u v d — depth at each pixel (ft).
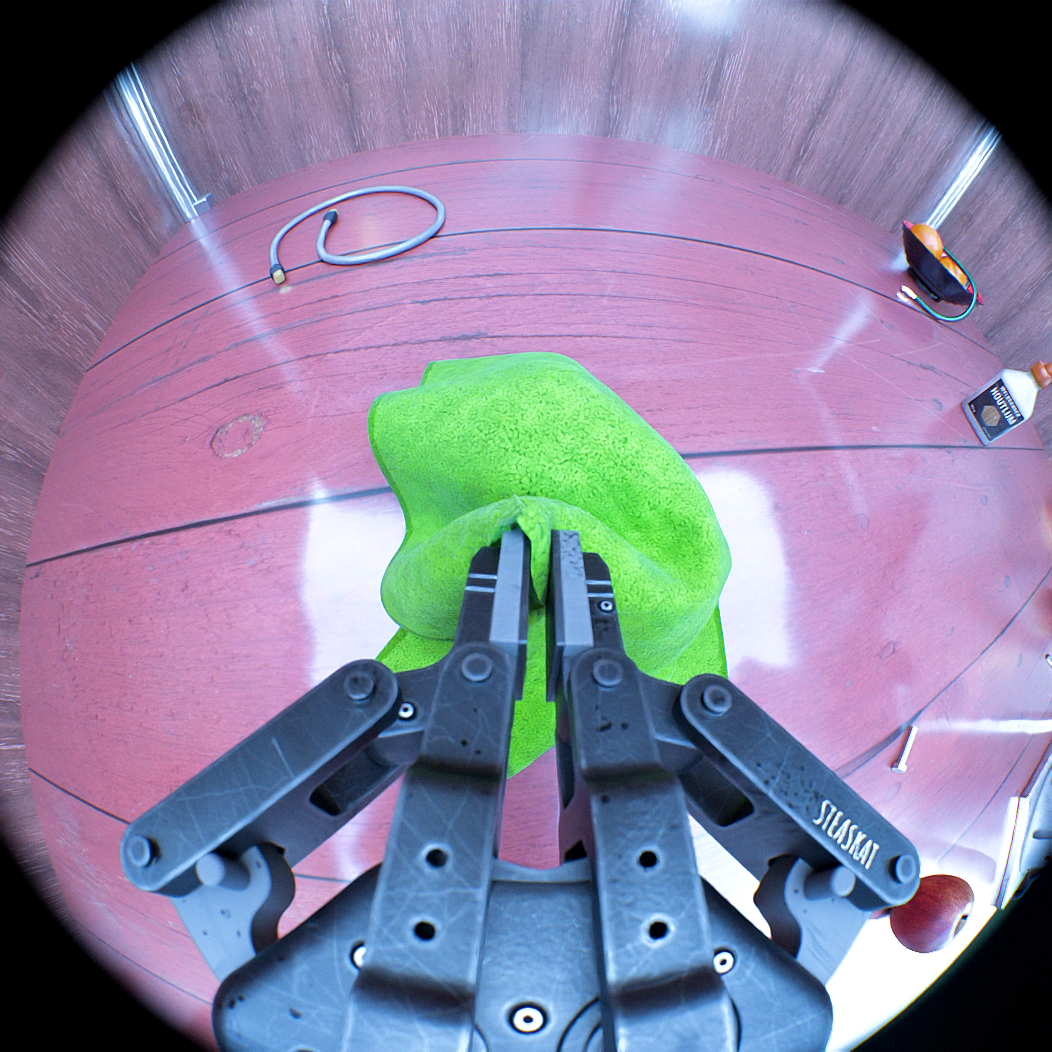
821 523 0.638
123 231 0.689
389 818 0.452
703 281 0.856
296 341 0.727
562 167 1.099
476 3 0.535
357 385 0.685
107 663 0.464
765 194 1.248
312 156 1.141
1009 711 0.478
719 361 0.751
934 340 1.002
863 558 0.619
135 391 0.689
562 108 1.156
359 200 0.978
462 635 0.228
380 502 0.610
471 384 0.419
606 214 0.954
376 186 0.974
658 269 0.856
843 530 0.636
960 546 0.649
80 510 0.566
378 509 0.606
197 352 0.726
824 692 0.532
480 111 1.137
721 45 0.665
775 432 0.699
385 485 0.619
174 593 0.533
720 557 0.383
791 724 0.515
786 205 1.236
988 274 0.991
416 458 0.440
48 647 0.438
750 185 1.270
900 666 0.545
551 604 0.264
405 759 0.193
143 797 0.384
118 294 0.804
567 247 0.865
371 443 0.443
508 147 1.184
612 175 1.096
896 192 1.187
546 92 1.059
